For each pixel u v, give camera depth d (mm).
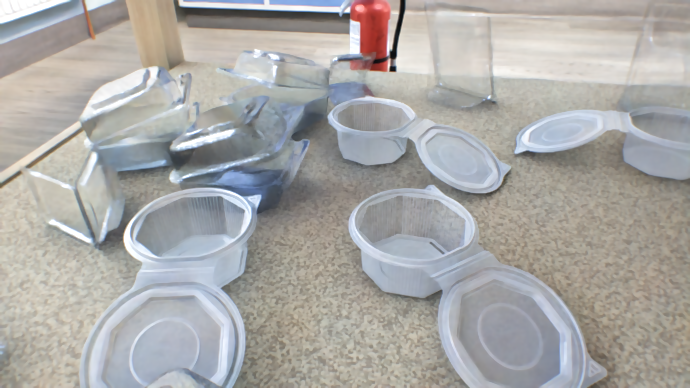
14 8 1666
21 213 620
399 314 472
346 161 723
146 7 1009
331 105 898
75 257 547
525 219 598
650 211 610
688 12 2194
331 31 2119
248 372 419
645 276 513
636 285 502
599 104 888
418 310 476
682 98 906
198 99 927
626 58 1804
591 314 470
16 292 503
